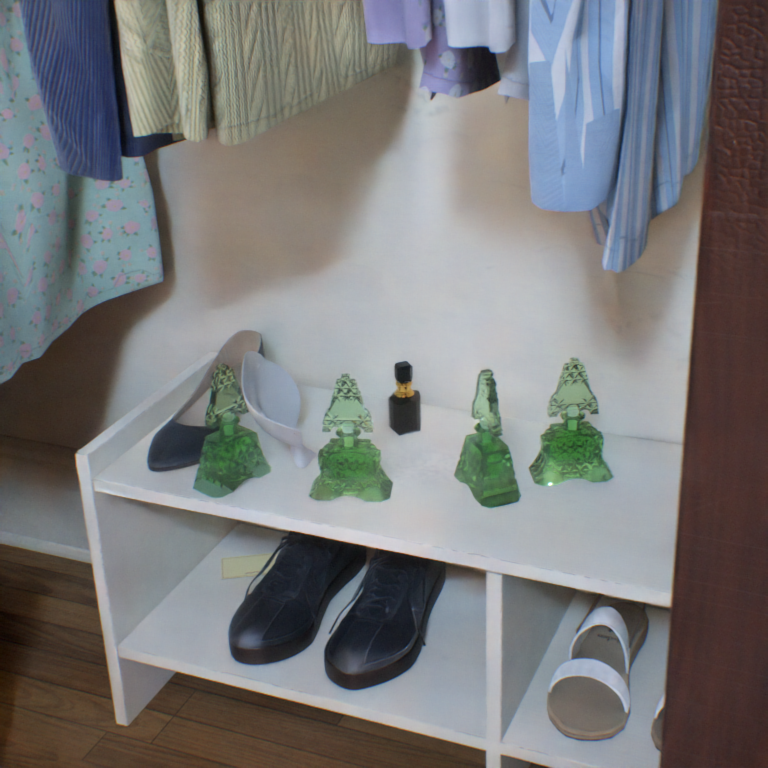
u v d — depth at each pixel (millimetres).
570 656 1523
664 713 337
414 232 1576
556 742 1421
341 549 1667
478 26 907
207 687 1729
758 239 274
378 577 1577
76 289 1562
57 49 1041
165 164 1678
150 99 1023
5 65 1350
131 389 1863
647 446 1527
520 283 1549
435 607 1655
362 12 1256
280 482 1478
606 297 1513
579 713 1440
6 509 2046
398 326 1641
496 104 1467
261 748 1618
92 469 1503
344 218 1607
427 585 1627
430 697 1496
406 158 1539
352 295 1649
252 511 1426
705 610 318
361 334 1668
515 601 1394
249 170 1632
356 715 1493
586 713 1440
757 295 280
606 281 1504
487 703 1408
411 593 1563
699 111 1203
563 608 1619
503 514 1399
